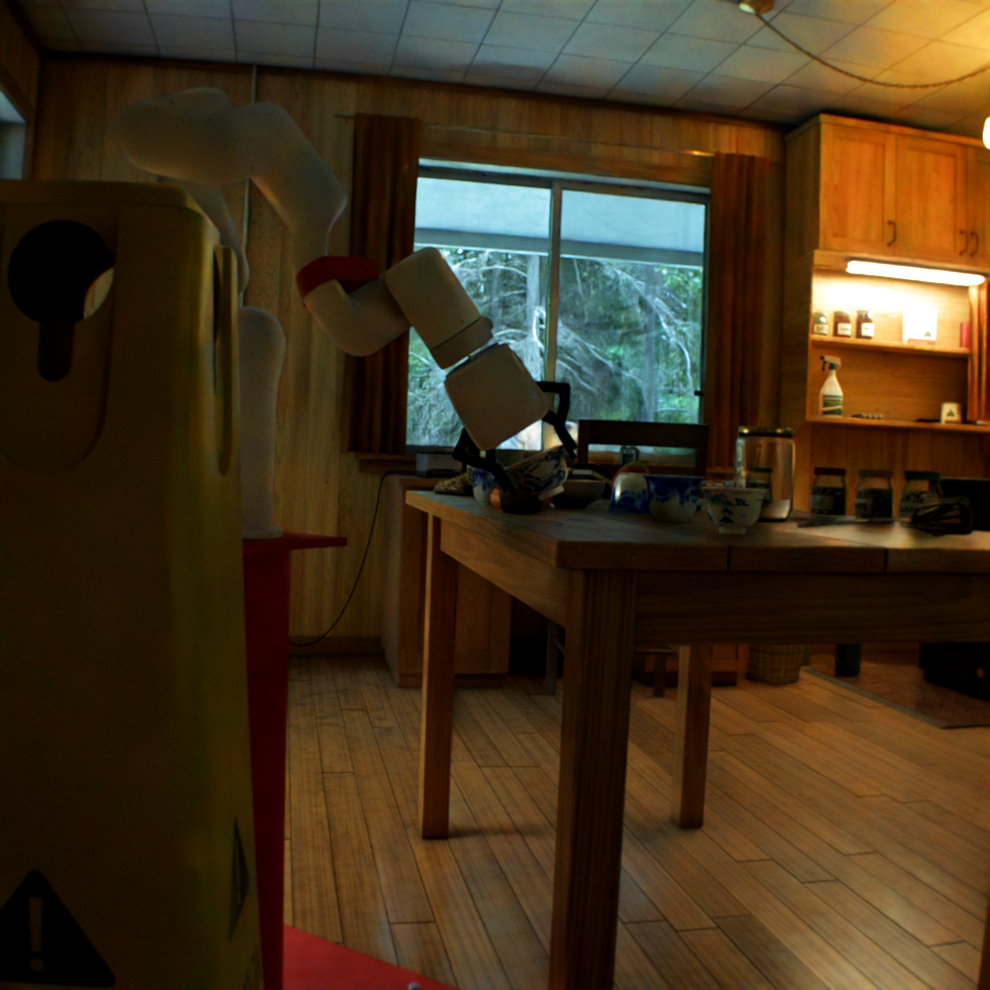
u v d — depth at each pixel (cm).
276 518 400.5
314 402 402.2
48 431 36.9
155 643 36.6
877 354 448.6
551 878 194.2
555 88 409.7
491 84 408.4
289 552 138.5
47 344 47.1
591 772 105.3
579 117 420.1
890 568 105.9
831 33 339.0
